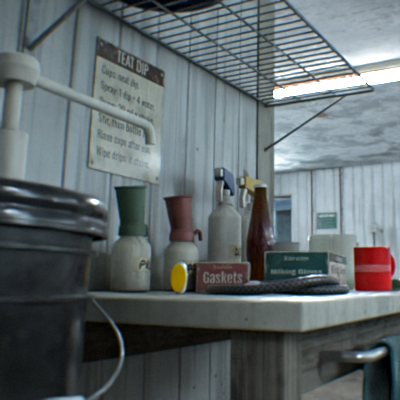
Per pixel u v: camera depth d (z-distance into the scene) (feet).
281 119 15.572
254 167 5.256
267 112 5.545
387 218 20.927
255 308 1.974
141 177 3.784
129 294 2.678
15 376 1.306
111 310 2.267
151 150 3.904
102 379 3.309
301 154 19.856
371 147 18.792
